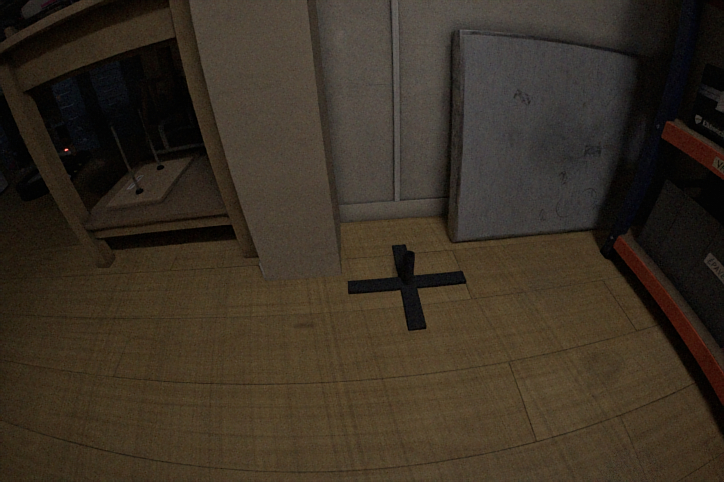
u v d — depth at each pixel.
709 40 0.591
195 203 0.873
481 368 0.644
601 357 0.621
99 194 1.395
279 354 0.698
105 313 0.788
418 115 0.856
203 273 0.913
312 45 0.524
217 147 0.720
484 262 0.895
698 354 0.505
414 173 0.977
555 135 0.797
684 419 0.454
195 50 0.567
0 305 0.793
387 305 0.798
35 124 0.612
